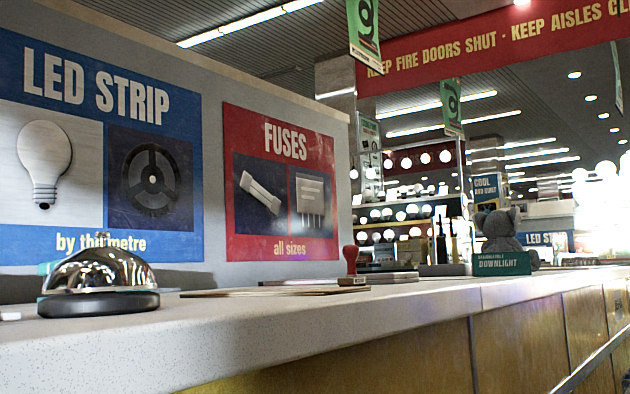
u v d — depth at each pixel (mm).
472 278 1041
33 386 256
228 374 357
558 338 1221
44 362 261
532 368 1024
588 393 1416
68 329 301
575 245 3852
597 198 3894
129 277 414
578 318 1427
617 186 3911
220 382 378
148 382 306
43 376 260
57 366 266
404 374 604
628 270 2260
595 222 3795
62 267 412
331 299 485
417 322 598
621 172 5127
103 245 441
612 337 1850
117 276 409
